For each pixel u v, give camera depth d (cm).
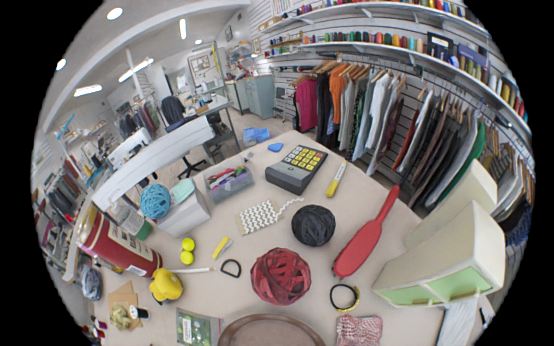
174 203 26.5
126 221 20.8
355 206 29.8
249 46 220.2
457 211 9.2
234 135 167.4
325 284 19.6
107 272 15.2
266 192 35.7
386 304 14.1
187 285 19.8
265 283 15.2
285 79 203.5
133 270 14.2
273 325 14.9
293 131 56.3
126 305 10.8
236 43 258.3
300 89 130.4
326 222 21.8
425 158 56.3
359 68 76.6
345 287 18.6
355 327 12.6
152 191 21.3
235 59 275.0
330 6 57.4
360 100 85.1
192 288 19.5
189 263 22.4
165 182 175.9
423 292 7.3
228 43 292.1
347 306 16.0
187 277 21.1
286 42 145.2
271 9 115.2
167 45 201.8
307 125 166.2
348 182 34.9
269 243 26.4
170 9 61.7
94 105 134.7
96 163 37.4
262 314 15.3
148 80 200.6
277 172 34.1
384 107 80.4
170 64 332.4
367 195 31.3
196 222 29.4
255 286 15.7
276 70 190.9
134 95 301.6
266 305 18.0
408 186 115.2
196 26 176.7
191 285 20.0
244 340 12.7
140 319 10.1
